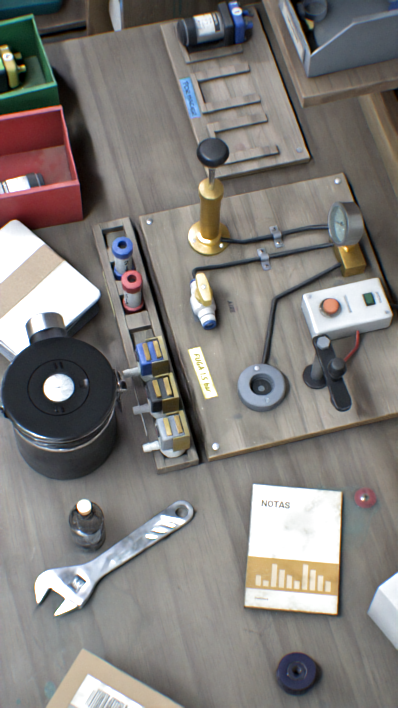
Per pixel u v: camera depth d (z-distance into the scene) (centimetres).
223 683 149.3
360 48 144.3
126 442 162.4
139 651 150.8
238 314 169.0
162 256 172.7
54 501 158.9
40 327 152.5
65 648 150.9
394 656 151.0
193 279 168.5
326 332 164.8
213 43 188.3
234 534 157.3
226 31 185.2
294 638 151.8
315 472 161.0
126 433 163.0
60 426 149.1
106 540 156.7
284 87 187.3
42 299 166.1
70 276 167.8
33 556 155.7
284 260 172.7
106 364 152.7
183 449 158.0
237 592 154.1
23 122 175.6
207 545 156.6
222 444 160.9
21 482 159.9
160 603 153.4
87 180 179.7
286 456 161.9
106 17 242.0
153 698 137.4
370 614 152.2
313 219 175.6
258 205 176.5
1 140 177.9
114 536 157.0
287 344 167.2
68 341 154.0
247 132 182.2
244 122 182.3
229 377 165.0
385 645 151.5
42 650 150.7
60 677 149.4
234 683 149.4
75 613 152.7
